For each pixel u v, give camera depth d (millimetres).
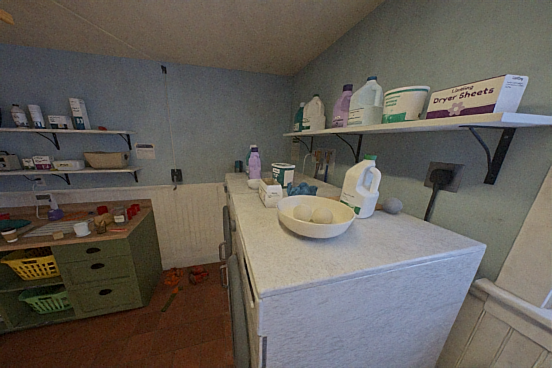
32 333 1495
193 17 1065
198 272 2123
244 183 1245
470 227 648
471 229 646
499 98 455
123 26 1159
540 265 500
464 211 662
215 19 1080
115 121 1706
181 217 2127
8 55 1413
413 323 545
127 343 1432
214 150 2010
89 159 1556
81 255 1387
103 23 1132
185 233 2196
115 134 1735
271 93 1996
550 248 483
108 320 1612
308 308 403
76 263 1394
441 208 730
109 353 1363
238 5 966
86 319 1616
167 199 2029
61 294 1507
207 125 1920
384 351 547
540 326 506
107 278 1496
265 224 637
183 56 1564
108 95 1639
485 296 607
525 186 528
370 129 731
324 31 1183
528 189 523
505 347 582
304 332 423
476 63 612
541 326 505
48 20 1110
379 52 962
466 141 647
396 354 573
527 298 524
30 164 1539
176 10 1009
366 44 1040
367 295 446
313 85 1611
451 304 573
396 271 449
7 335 1477
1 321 1477
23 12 1042
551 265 483
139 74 1654
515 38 531
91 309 1536
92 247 1391
